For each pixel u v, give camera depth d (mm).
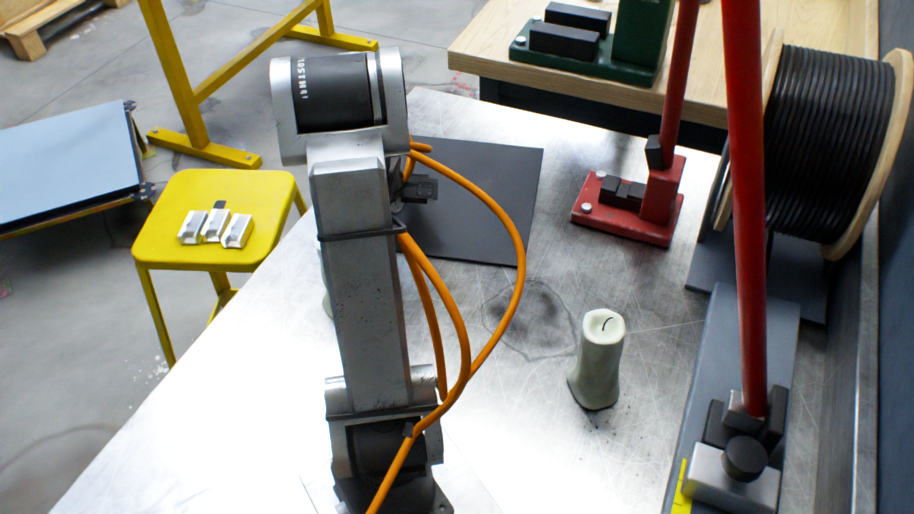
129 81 2918
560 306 839
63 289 2077
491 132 1096
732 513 623
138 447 716
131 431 730
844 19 1338
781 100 711
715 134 1224
